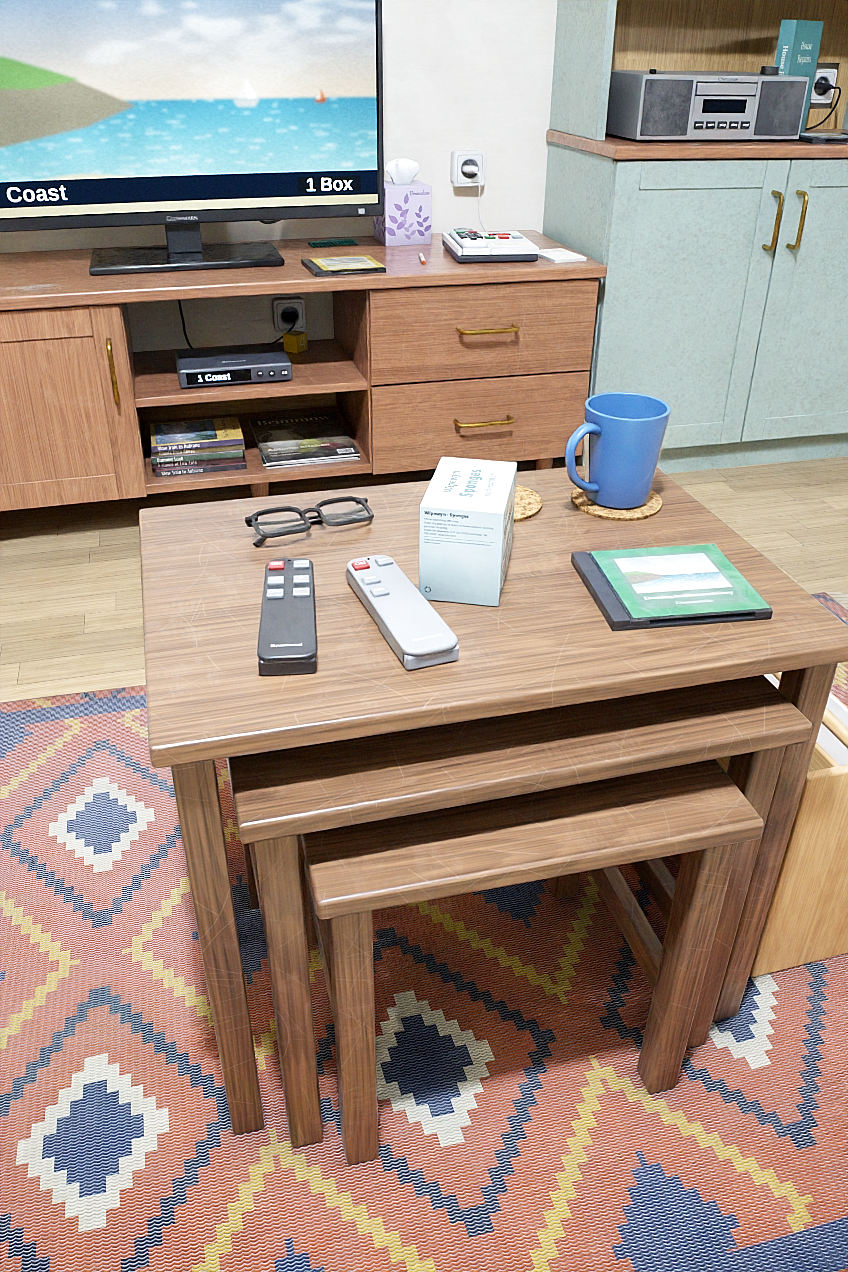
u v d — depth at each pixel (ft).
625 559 2.957
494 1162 3.065
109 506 7.252
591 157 6.704
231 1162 3.058
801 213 6.748
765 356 7.391
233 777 2.446
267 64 6.021
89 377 6.102
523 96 7.213
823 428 7.869
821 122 7.591
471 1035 3.460
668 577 2.864
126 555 6.588
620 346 7.046
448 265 6.483
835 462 8.117
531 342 6.719
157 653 2.561
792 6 7.283
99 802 4.483
